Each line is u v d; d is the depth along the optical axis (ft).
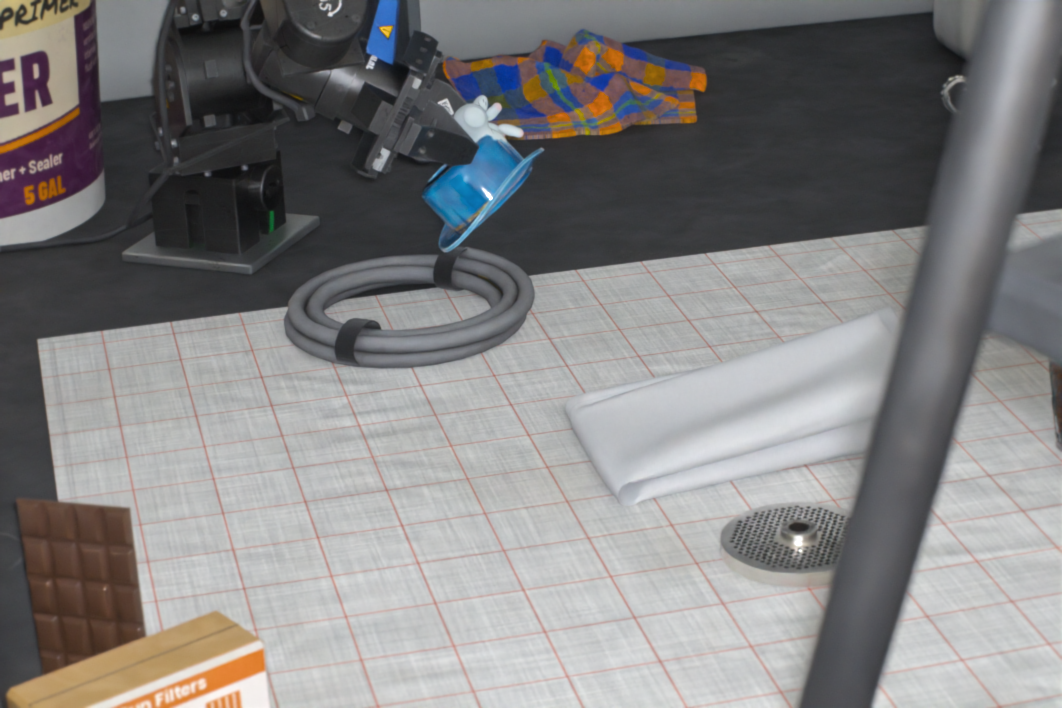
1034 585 4.847
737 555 4.965
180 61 6.508
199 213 6.789
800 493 5.286
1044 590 4.826
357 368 6.040
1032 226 6.756
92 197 7.206
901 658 4.611
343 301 6.463
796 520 5.045
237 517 5.305
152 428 5.762
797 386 5.379
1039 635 4.661
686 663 4.638
